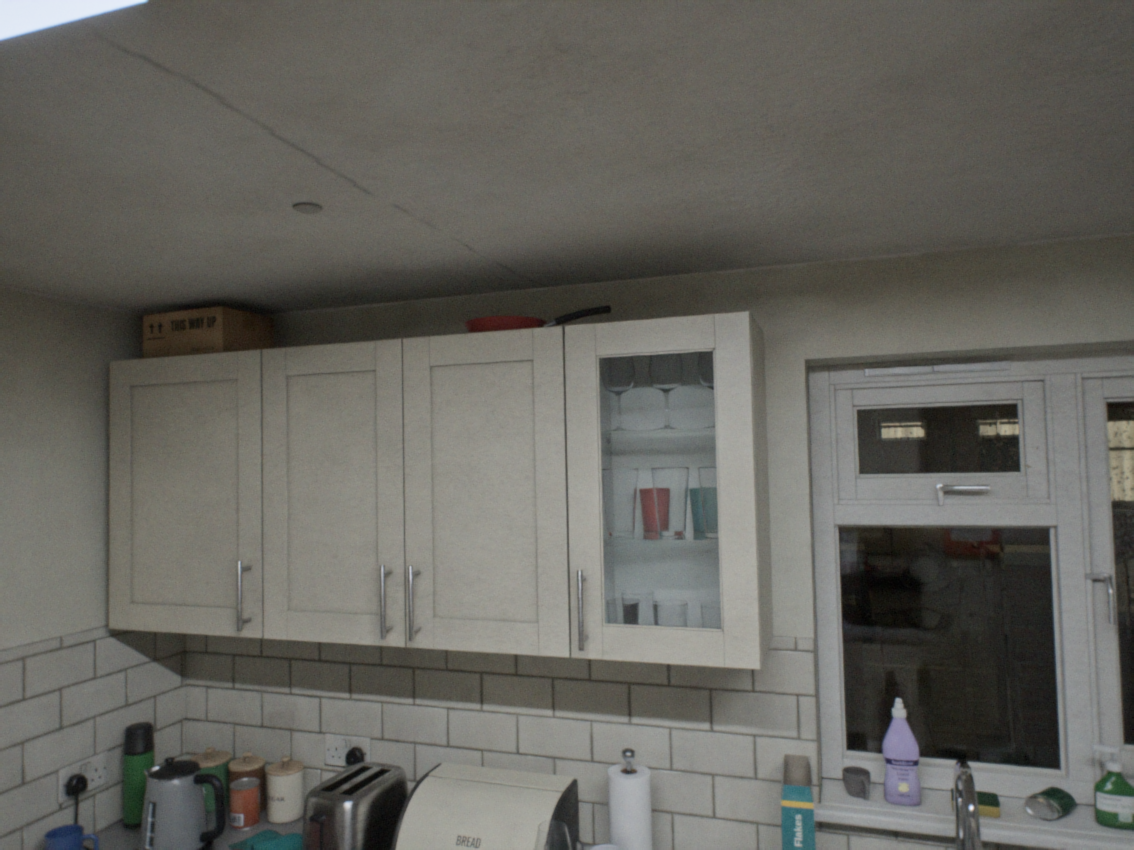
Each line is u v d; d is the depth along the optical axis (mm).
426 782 2004
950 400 1963
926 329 1828
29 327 2035
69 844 1930
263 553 2009
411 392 1888
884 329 1857
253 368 2038
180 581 2101
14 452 1987
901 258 1850
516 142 1161
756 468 1660
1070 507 1854
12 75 934
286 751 2344
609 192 1386
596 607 1724
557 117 1079
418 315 2255
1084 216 1588
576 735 2061
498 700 2133
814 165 1278
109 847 2077
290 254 1747
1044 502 1871
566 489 1761
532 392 1798
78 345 2165
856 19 852
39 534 2042
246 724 2394
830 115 1091
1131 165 1308
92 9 686
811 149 1211
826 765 2007
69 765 2088
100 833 2158
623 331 1726
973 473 1954
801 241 1729
